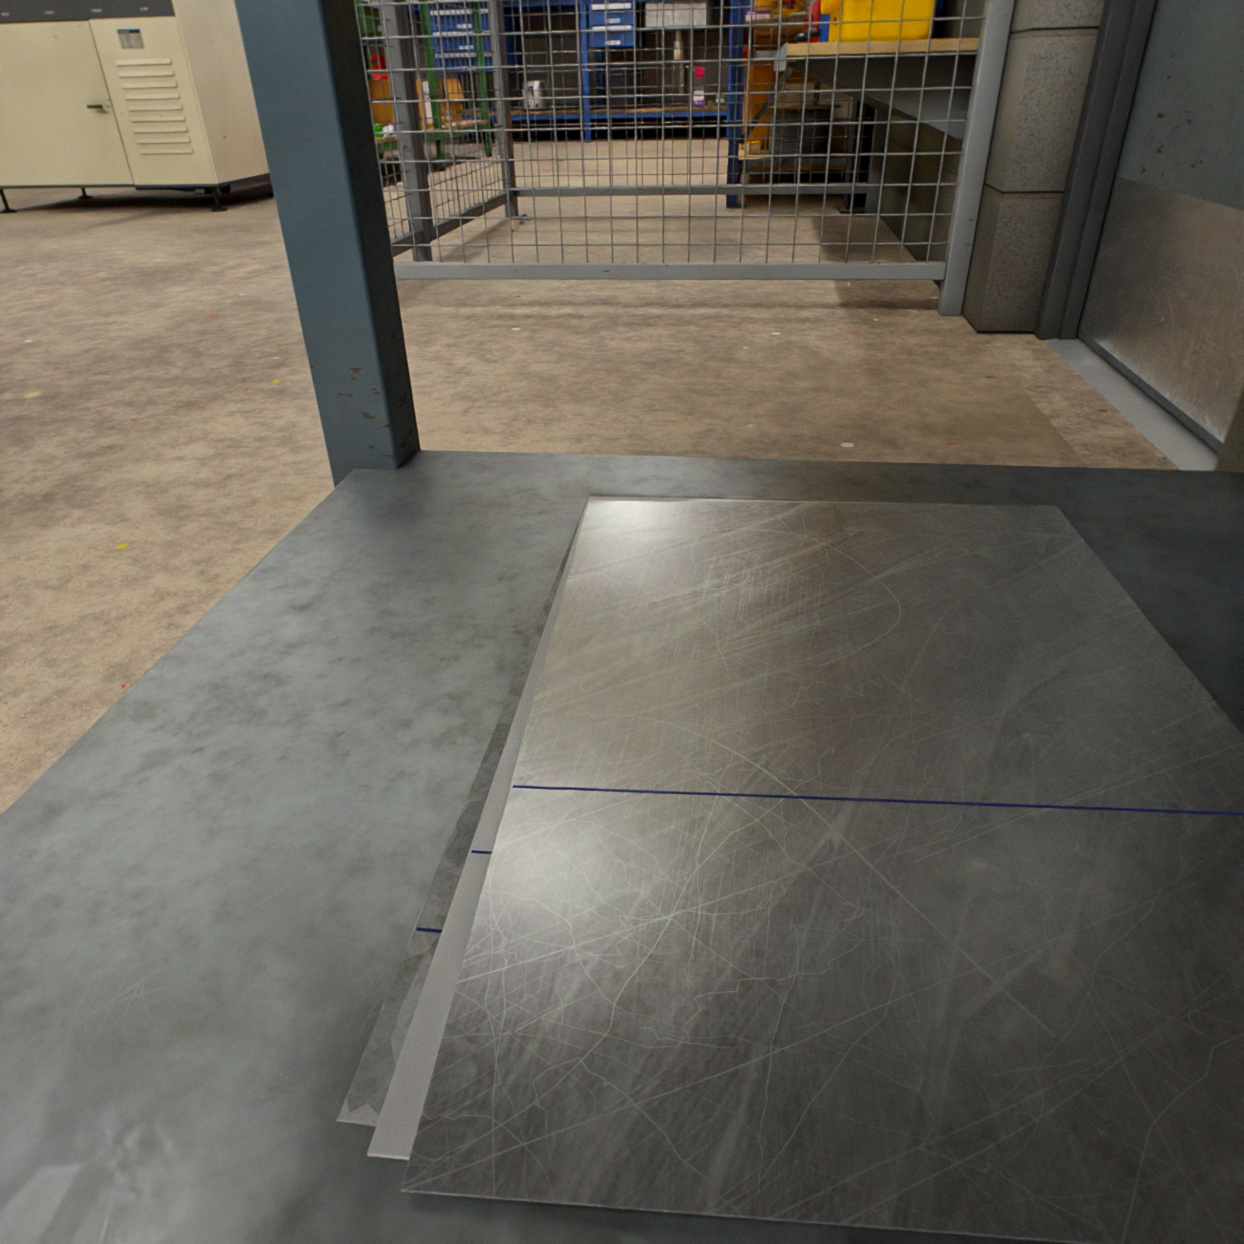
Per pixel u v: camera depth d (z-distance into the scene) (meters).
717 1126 0.221
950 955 0.262
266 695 0.387
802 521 0.517
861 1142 0.217
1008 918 0.273
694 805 0.318
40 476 1.105
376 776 0.340
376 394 0.581
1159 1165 0.211
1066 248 1.461
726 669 0.390
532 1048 0.240
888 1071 0.232
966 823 0.307
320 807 0.326
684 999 0.252
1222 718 0.353
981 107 1.522
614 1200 0.207
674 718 0.361
